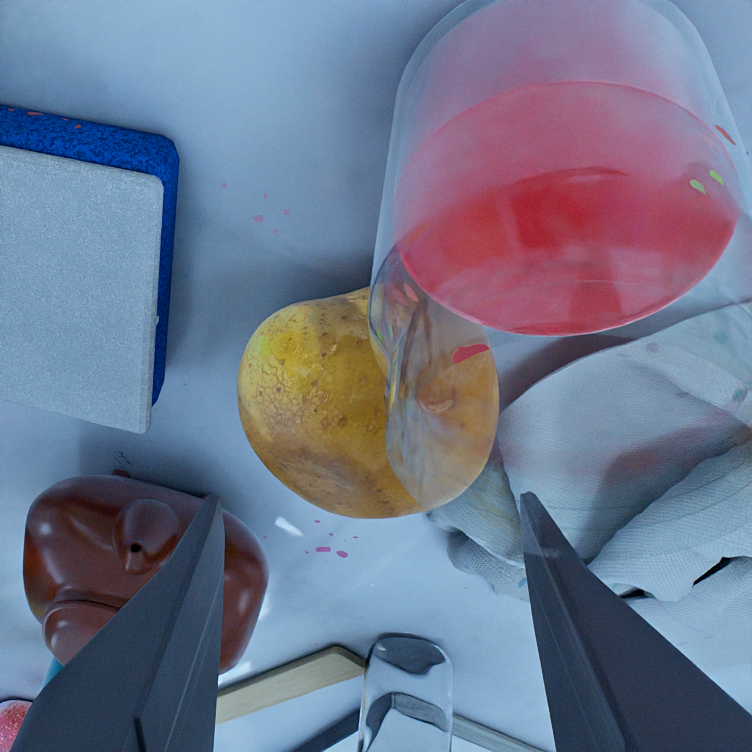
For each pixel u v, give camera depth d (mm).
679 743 128
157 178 237
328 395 231
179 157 261
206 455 357
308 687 460
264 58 233
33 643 527
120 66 246
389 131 238
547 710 422
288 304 289
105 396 298
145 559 305
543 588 176
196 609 184
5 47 251
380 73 227
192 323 307
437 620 394
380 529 359
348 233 264
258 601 335
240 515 379
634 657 145
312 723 500
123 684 155
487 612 379
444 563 363
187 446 356
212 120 250
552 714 178
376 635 416
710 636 330
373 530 361
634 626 151
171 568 185
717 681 369
